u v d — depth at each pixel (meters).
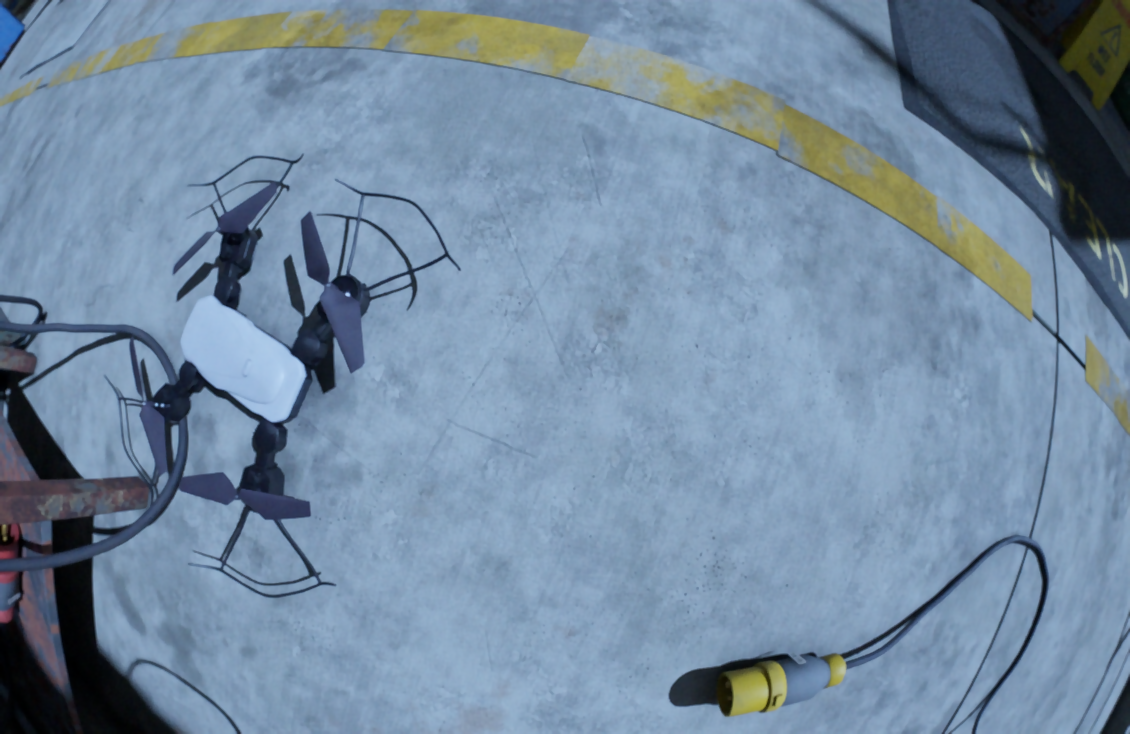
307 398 0.359
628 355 0.359
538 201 0.378
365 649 0.329
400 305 0.368
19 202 0.435
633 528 0.341
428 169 0.385
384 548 0.342
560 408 0.355
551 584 0.336
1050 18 0.352
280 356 0.329
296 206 0.385
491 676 0.325
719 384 0.355
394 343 0.364
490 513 0.345
